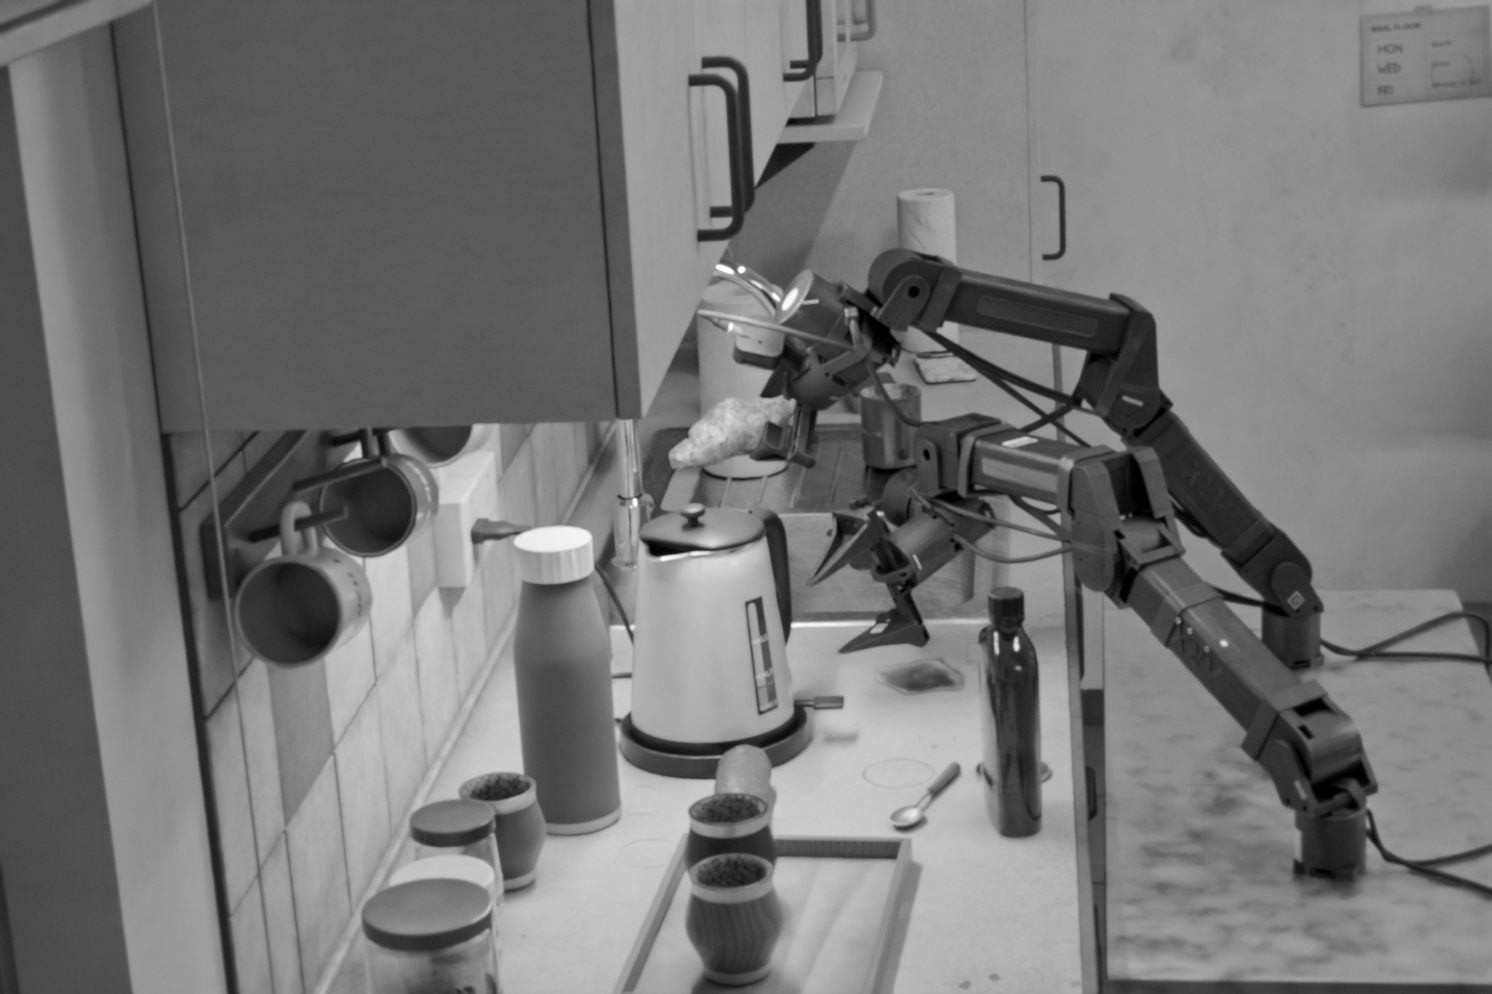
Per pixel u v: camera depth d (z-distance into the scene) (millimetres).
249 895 1958
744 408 2736
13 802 1699
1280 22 4509
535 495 3104
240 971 1932
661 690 2514
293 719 2084
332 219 1750
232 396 1794
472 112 1719
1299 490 4748
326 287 1764
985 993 2083
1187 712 2699
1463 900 2271
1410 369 4663
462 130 1724
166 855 1803
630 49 1750
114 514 1717
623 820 2431
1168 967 2187
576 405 1771
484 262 1748
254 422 1798
